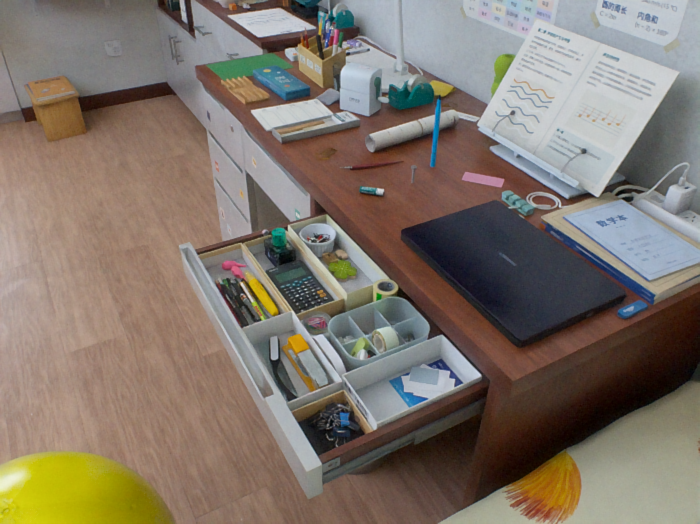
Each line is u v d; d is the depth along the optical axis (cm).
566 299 94.1
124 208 258.5
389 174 129.7
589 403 106.7
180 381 181.2
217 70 179.7
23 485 98.8
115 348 191.9
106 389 178.4
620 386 109.8
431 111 156.6
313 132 143.5
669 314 97.9
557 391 97.1
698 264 100.9
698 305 107.4
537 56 130.8
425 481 154.8
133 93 349.3
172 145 306.5
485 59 158.6
